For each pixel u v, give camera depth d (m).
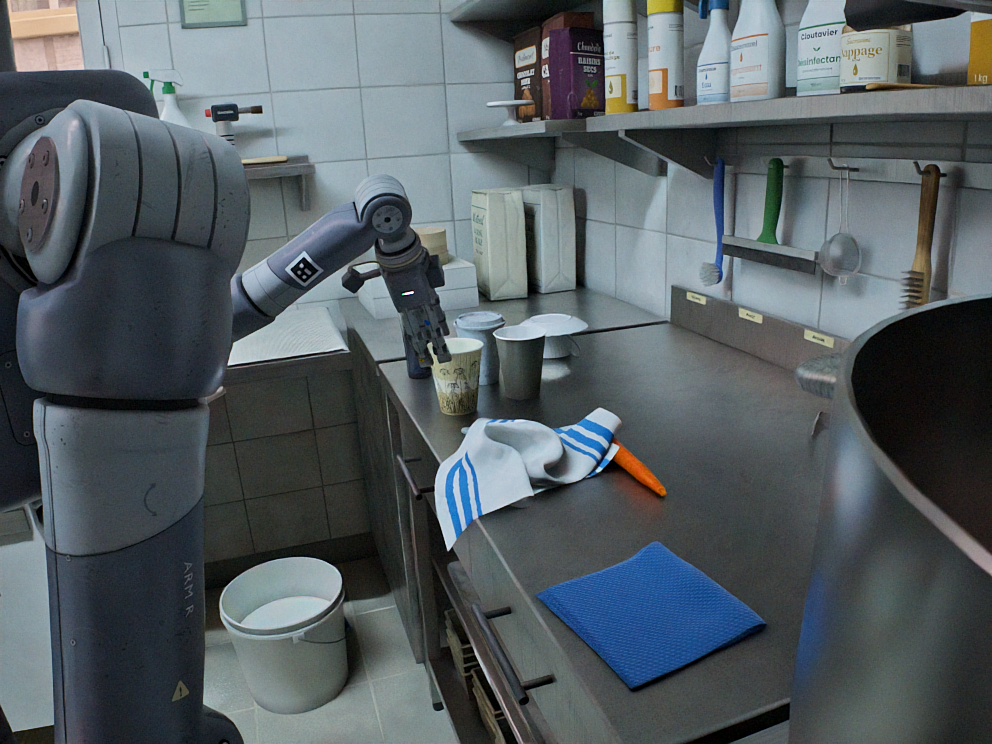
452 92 2.000
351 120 1.937
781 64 0.964
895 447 0.200
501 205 1.844
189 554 0.362
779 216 1.221
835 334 1.128
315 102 1.892
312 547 2.285
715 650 0.567
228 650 1.923
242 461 2.126
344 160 1.965
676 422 1.043
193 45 1.751
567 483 0.874
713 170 1.372
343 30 1.857
